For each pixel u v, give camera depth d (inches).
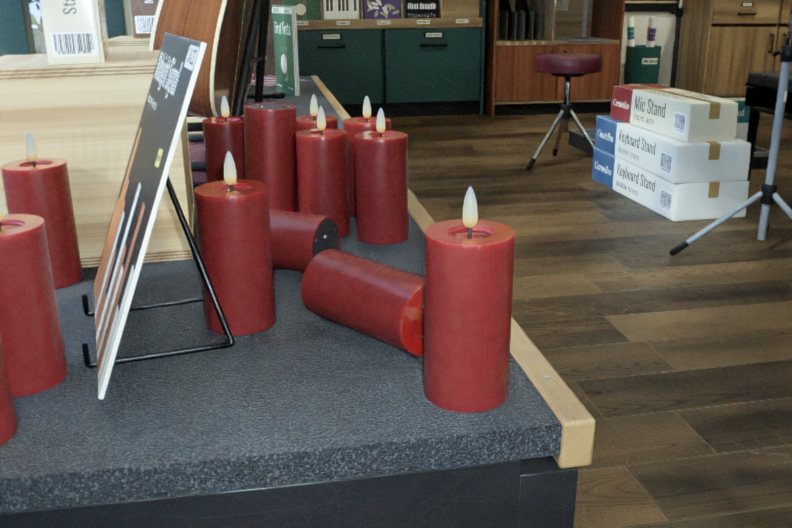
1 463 23.43
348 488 24.79
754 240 102.84
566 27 221.75
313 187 43.83
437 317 25.58
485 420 25.73
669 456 55.00
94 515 23.55
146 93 38.57
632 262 94.78
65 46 38.12
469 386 25.87
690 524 47.86
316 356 30.39
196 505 24.05
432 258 25.15
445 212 117.00
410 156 157.35
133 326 33.25
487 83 208.42
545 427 25.36
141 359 30.01
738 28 213.50
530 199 124.01
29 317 26.81
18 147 38.00
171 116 26.46
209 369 29.38
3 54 71.36
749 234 105.41
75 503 23.31
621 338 73.98
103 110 38.36
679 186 110.17
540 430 25.35
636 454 55.31
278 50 112.34
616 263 94.48
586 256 97.07
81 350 31.01
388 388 27.88
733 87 218.85
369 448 24.45
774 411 60.70
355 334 32.33
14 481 22.74
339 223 44.80
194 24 52.02
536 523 26.55
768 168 93.76
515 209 118.34
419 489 25.27
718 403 62.03
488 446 25.20
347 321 31.48
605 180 132.24
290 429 25.29
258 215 31.22
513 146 166.90
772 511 48.89
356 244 43.92
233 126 48.07
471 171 143.74
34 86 37.30
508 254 24.98
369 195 43.03
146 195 27.44
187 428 25.37
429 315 25.95
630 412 60.89
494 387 26.18
